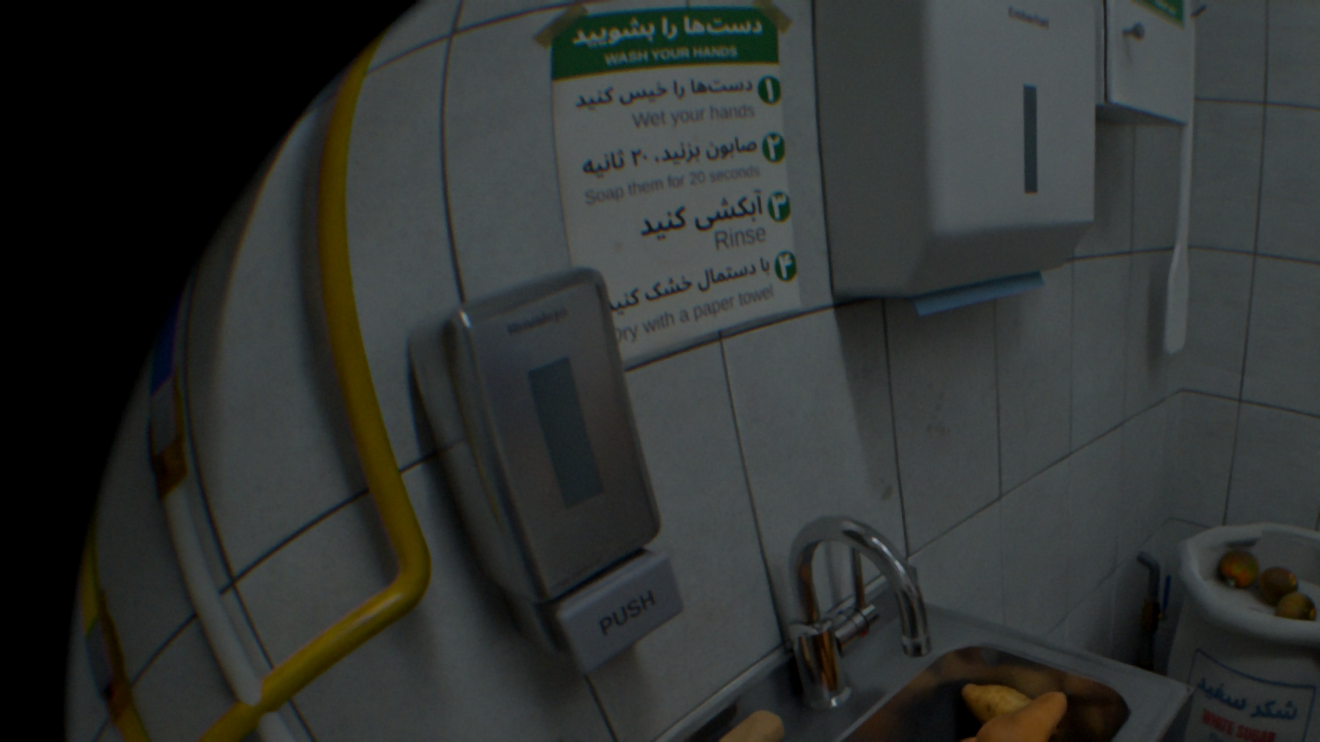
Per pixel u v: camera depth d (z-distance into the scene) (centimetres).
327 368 26.0
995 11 42.3
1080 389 105.5
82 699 12.6
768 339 55.1
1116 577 145.5
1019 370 89.7
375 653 35.8
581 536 39.1
